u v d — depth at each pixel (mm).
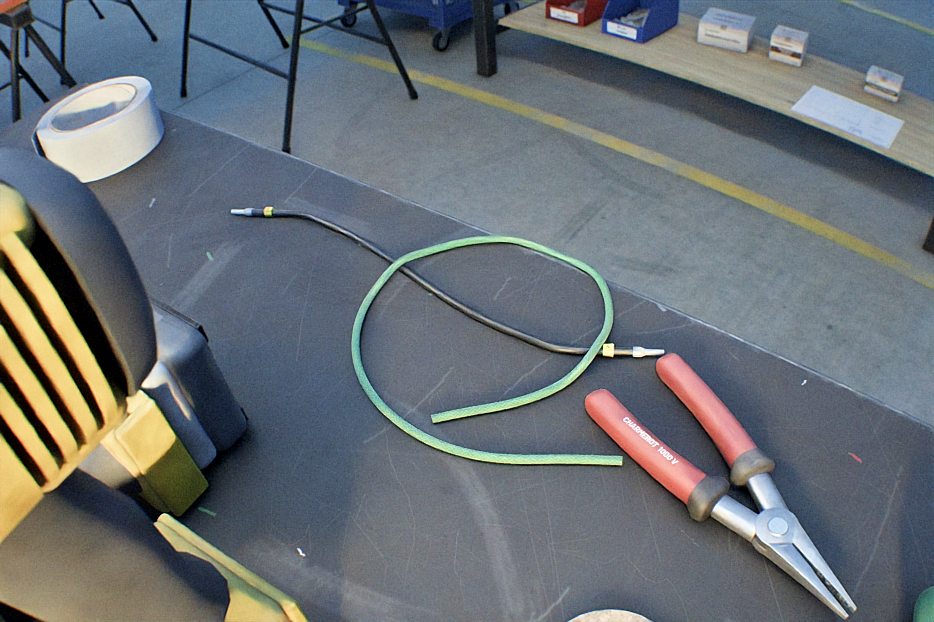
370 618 291
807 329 1542
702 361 381
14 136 653
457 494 334
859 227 1791
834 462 327
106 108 613
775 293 1630
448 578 303
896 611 266
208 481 345
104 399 143
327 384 386
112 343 143
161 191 537
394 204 498
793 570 278
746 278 1673
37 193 125
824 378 365
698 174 1988
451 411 363
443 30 2607
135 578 182
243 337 416
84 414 139
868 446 331
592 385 375
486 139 2174
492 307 420
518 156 2095
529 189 1973
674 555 302
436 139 2193
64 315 127
